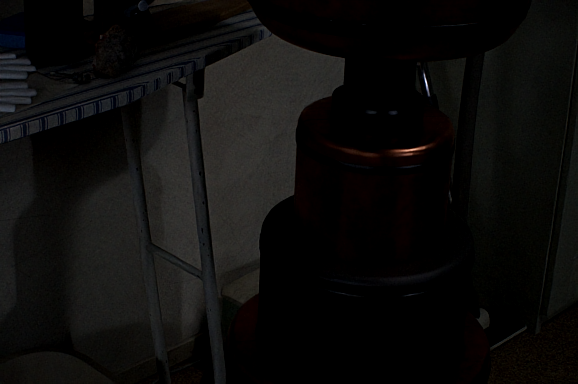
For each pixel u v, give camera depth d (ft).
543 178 8.955
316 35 5.054
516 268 9.367
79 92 5.753
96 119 7.680
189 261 8.699
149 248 7.404
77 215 7.831
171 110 8.102
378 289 5.549
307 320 5.717
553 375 8.923
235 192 8.796
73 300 8.046
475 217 9.523
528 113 8.892
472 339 6.215
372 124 5.537
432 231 5.723
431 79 9.456
